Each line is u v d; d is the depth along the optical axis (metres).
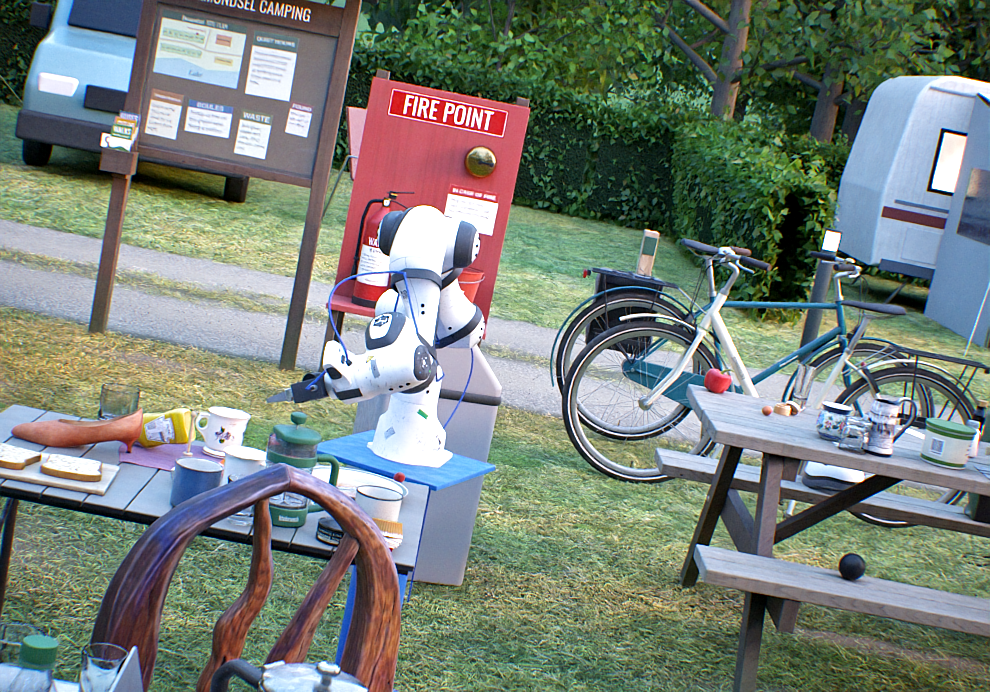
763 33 21.384
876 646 5.553
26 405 6.435
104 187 14.290
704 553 4.544
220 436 3.465
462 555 5.245
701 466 5.677
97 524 5.186
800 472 7.207
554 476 7.074
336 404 7.607
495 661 4.688
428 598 5.102
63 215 12.030
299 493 2.727
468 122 7.962
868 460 4.726
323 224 15.125
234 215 14.361
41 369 7.102
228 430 3.463
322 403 7.608
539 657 4.758
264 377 7.922
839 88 32.940
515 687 4.491
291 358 8.133
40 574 4.615
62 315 8.416
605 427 8.000
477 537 5.900
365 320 10.141
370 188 8.017
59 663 4.038
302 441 3.051
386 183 8.012
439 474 3.879
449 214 8.033
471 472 3.961
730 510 5.420
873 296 19.204
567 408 7.182
